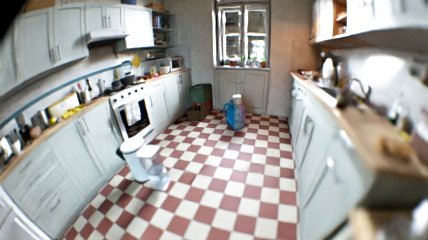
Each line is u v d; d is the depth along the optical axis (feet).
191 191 4.517
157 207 3.978
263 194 4.371
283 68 7.409
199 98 8.548
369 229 0.929
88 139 3.557
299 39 6.097
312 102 3.633
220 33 7.396
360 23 1.519
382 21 0.880
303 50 6.384
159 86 6.615
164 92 7.109
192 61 8.566
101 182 4.379
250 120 8.692
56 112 2.629
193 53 8.213
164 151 6.295
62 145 2.617
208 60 8.304
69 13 1.470
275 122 8.481
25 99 1.538
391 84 1.819
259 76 8.035
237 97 6.891
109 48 4.529
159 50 7.890
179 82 8.208
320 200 2.367
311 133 3.542
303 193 3.425
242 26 6.773
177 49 8.210
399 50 1.218
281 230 3.369
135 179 4.880
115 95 4.253
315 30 4.650
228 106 7.026
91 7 2.111
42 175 1.943
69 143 2.861
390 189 0.989
